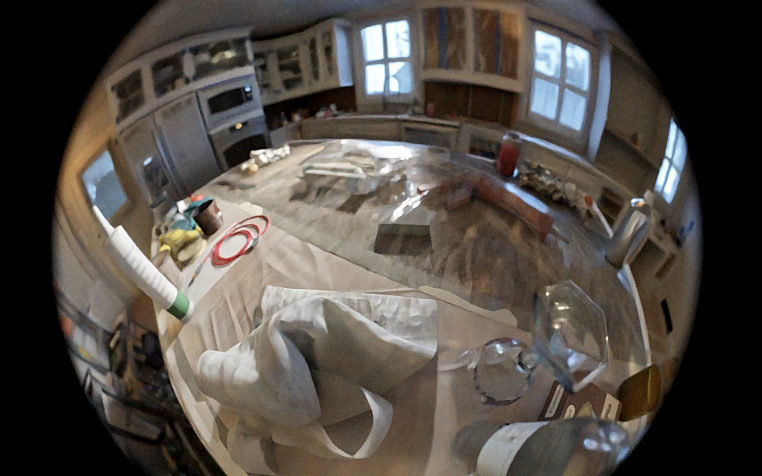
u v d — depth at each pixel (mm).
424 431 138
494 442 68
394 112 2089
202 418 117
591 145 982
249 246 369
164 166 951
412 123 1673
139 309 1079
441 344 211
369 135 2029
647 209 115
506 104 1442
